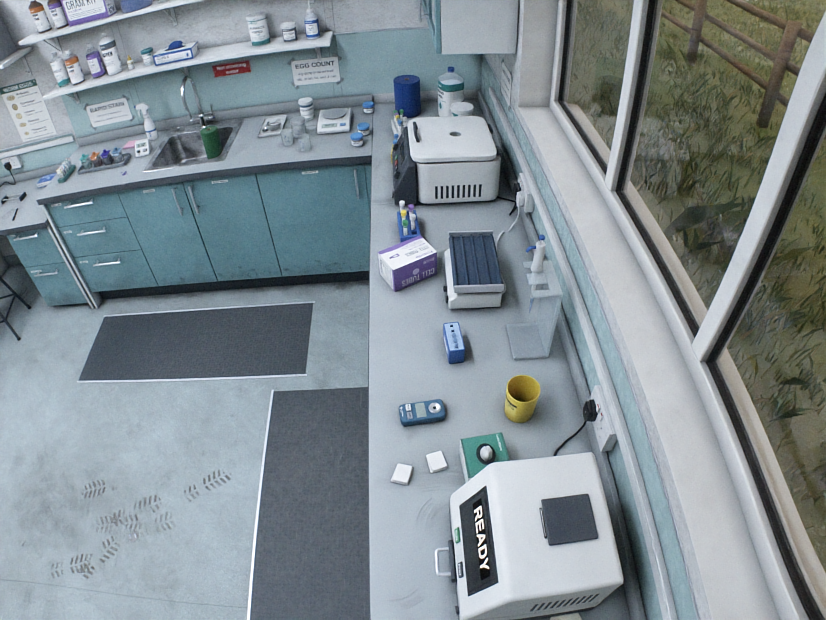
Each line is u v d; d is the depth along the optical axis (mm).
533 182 1846
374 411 1462
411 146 2026
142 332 2936
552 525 944
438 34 1844
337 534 2084
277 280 3133
